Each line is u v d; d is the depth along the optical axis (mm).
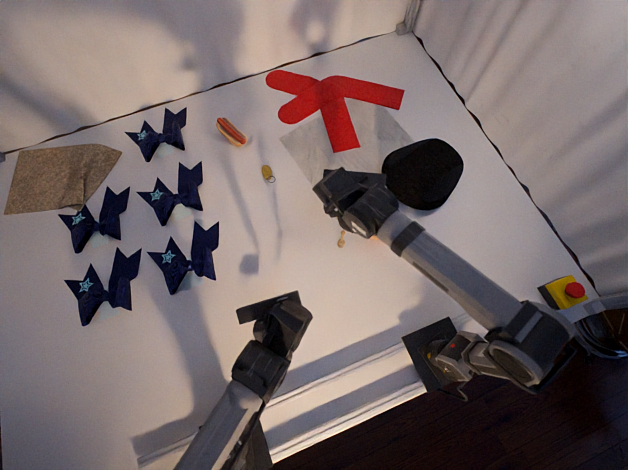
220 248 904
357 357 800
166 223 931
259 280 871
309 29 1052
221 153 1013
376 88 1090
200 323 834
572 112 744
